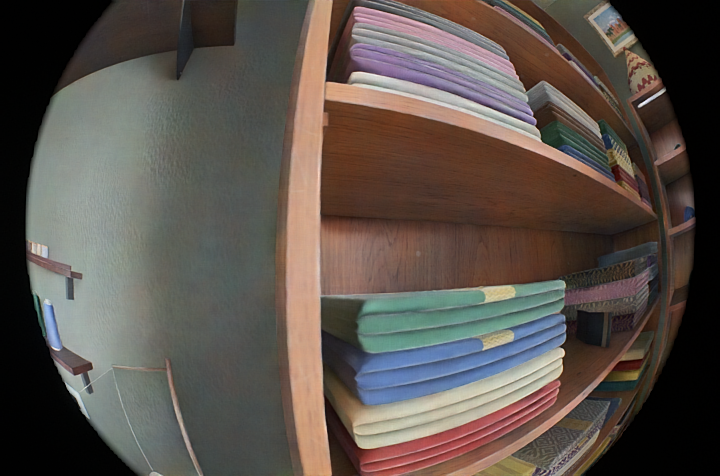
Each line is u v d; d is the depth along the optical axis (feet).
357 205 1.544
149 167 1.452
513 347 0.752
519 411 0.719
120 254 1.275
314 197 0.588
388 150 0.946
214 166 1.604
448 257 1.909
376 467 0.546
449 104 0.906
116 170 1.352
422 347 0.703
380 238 1.790
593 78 2.082
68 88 1.122
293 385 0.488
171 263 1.398
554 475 0.713
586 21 2.589
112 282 1.211
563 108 1.275
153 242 1.381
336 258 1.680
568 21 3.105
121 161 1.377
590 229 2.434
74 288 1.046
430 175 1.155
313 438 0.465
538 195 1.372
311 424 0.474
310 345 0.518
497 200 1.475
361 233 1.760
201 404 1.236
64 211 1.099
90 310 1.080
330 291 1.625
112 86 1.396
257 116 1.762
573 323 1.906
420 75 0.864
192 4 1.214
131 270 1.287
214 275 1.473
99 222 1.243
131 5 0.839
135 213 1.367
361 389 0.625
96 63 1.206
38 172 0.914
